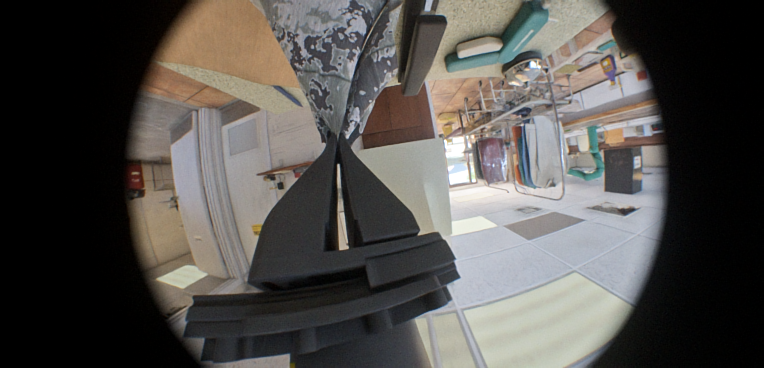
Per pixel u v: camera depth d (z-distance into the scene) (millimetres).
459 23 158
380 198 56
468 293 1083
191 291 1115
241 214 1320
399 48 200
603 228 1222
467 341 698
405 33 165
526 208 2479
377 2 75
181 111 988
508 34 161
